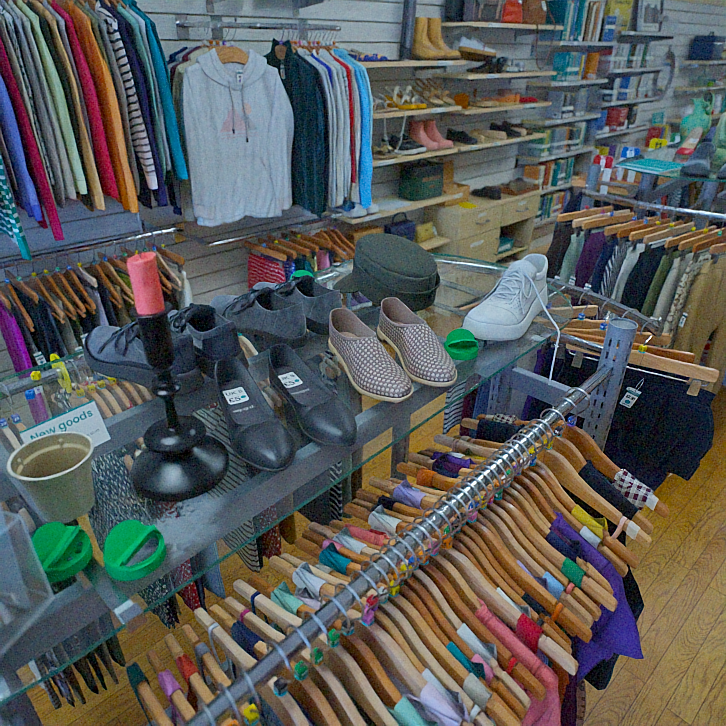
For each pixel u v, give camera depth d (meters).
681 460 1.449
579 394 1.100
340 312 1.101
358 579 0.715
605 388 1.210
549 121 4.402
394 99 3.341
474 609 0.835
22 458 0.694
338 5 3.020
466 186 4.045
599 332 1.474
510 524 0.934
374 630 0.745
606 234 2.327
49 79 1.809
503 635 0.810
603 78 4.989
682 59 6.105
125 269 2.354
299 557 0.960
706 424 1.377
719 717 1.749
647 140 6.008
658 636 1.986
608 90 4.991
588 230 2.405
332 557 0.907
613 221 2.467
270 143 2.578
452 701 0.730
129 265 0.629
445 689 0.739
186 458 0.751
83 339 2.301
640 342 1.476
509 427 1.201
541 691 0.767
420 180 3.602
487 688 0.761
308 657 0.713
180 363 0.929
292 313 1.067
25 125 1.757
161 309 0.663
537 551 0.924
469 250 4.107
